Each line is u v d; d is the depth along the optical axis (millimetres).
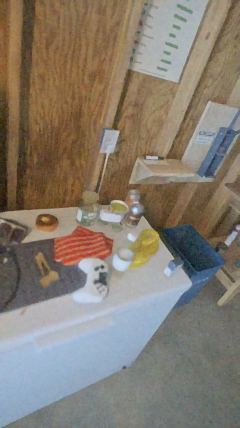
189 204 2031
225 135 1504
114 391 1339
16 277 782
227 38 1216
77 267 881
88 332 740
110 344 1022
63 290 793
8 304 708
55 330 710
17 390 885
